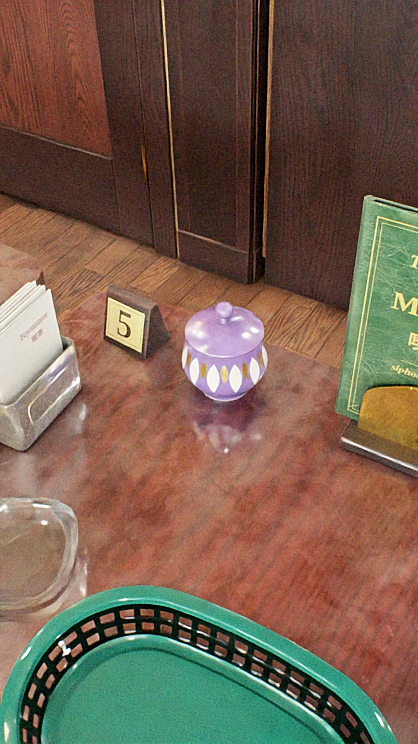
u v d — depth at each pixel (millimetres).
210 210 1798
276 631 549
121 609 527
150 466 663
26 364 656
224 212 1777
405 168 1479
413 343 586
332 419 698
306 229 1710
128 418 705
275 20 1433
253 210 1734
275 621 554
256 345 672
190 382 737
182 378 741
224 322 676
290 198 1680
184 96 1629
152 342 758
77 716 500
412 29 1305
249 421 698
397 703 509
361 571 583
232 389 685
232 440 682
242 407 711
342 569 584
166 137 1723
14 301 637
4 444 685
